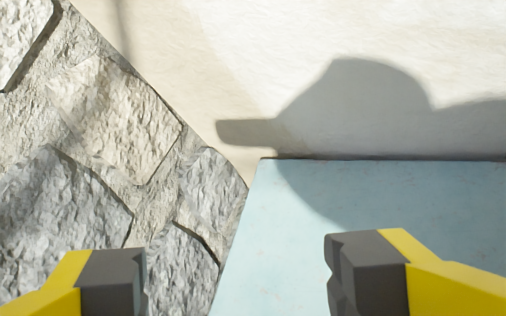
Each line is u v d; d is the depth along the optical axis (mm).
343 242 80
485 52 341
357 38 379
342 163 492
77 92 476
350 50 392
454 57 355
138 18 474
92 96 489
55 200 436
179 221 563
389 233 82
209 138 612
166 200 553
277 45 422
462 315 63
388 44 371
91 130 480
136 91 537
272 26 406
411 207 415
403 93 406
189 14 438
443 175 420
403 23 350
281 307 419
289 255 451
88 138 477
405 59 376
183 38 470
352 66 405
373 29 365
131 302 69
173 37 475
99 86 498
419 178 431
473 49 343
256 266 463
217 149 627
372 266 70
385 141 468
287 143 544
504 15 313
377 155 491
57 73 472
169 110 583
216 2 411
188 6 429
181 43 477
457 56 354
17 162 424
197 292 552
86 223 455
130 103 527
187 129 602
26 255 406
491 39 331
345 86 429
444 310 65
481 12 318
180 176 572
